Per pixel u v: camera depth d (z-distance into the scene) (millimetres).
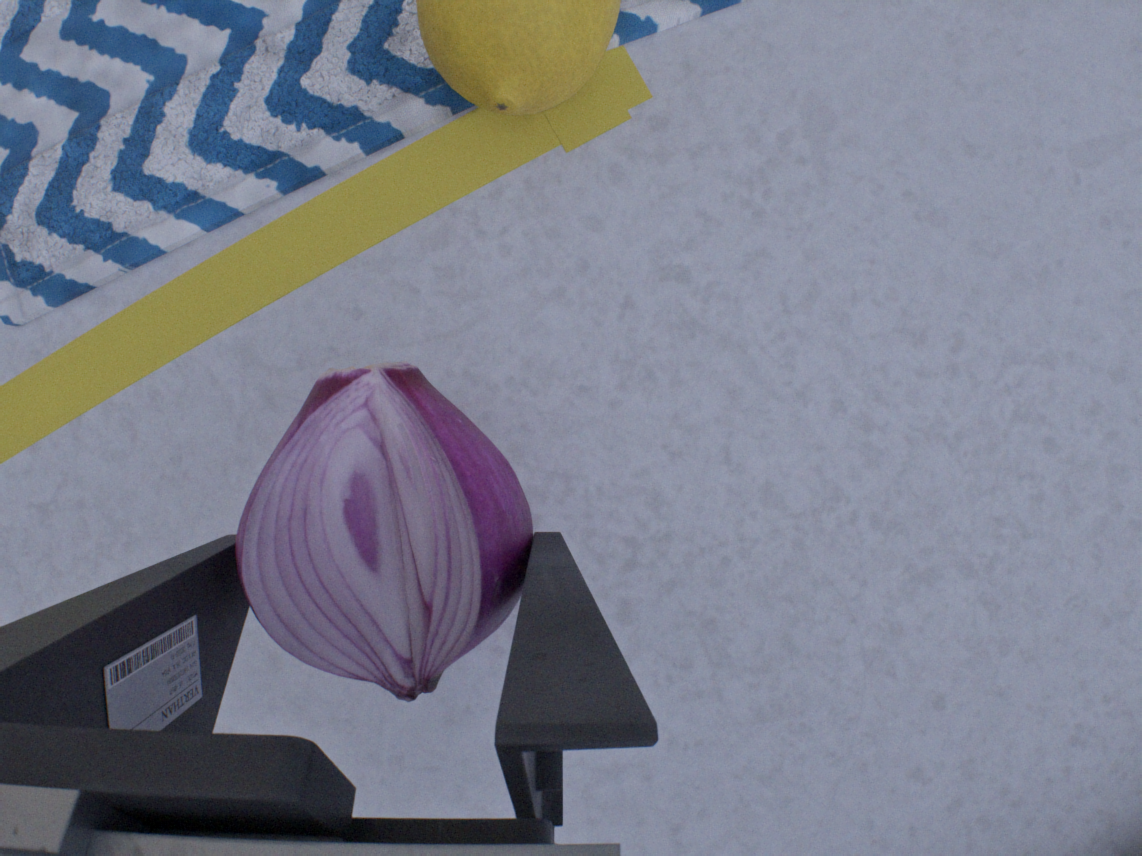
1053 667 204
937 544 205
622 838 207
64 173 207
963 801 204
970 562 204
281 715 209
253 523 151
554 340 208
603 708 84
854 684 205
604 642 105
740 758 206
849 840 205
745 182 206
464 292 208
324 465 159
